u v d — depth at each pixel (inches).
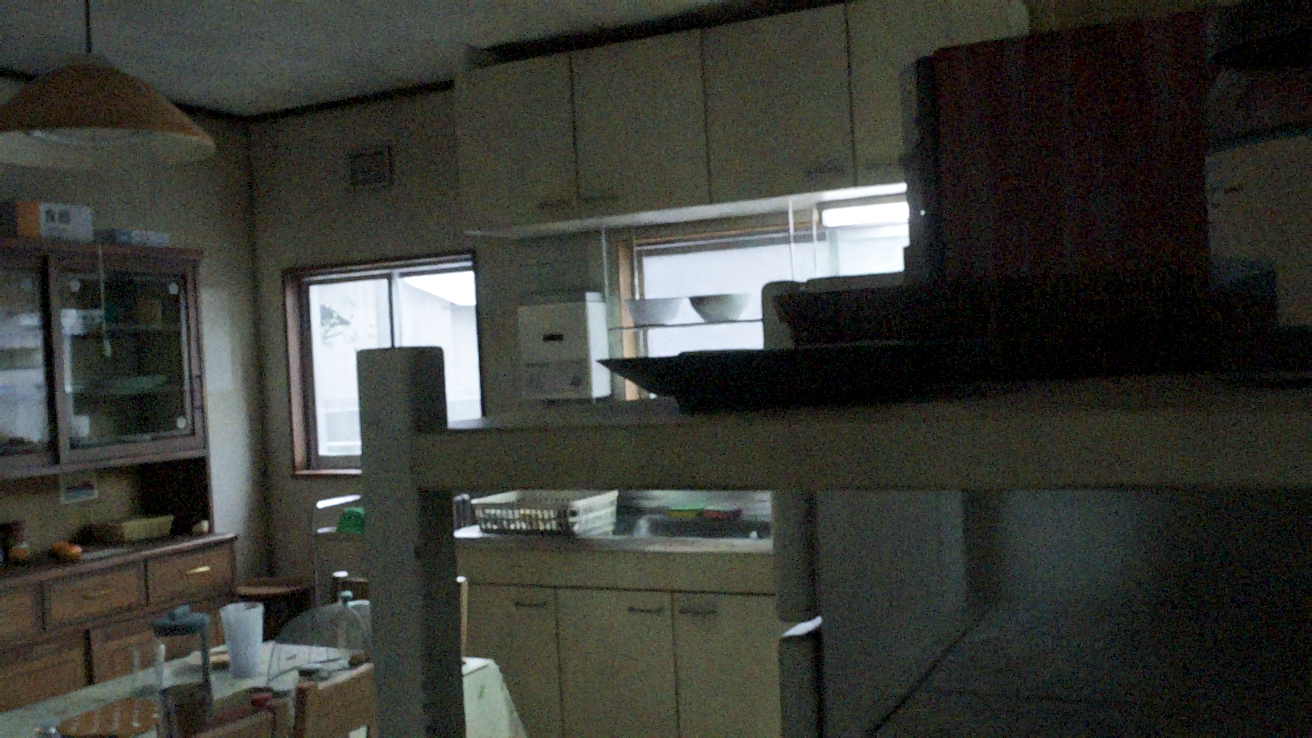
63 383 151.59
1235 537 47.19
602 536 150.88
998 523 51.08
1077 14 143.49
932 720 32.85
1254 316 16.20
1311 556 46.06
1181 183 30.22
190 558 163.50
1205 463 12.92
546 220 159.06
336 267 191.71
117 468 173.39
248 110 193.77
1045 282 23.52
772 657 140.18
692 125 149.76
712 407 19.33
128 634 154.54
